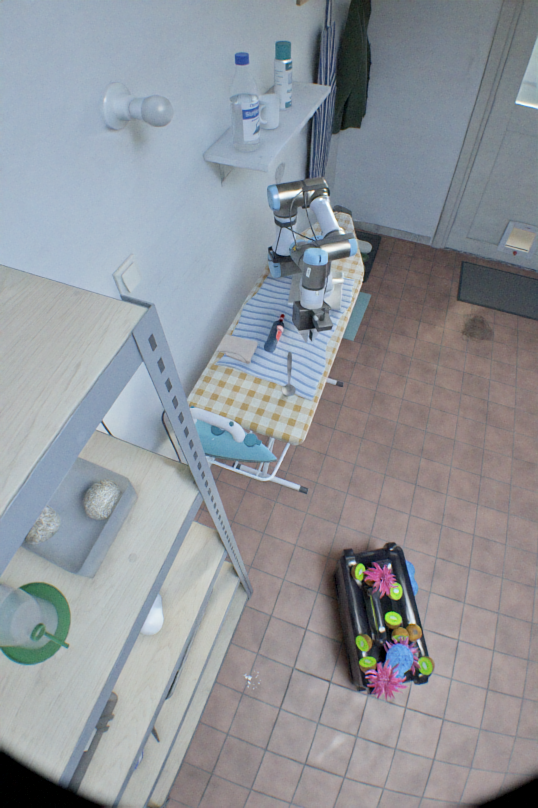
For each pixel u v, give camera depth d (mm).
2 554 289
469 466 2100
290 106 1400
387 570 1457
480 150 2544
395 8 2130
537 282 2930
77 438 348
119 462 728
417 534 1896
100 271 937
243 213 1623
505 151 2504
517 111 2303
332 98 2147
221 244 1511
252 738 1413
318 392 1329
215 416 1133
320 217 1240
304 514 1949
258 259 1937
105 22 724
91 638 560
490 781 1284
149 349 417
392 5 2124
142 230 1044
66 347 374
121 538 649
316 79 1999
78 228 835
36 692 509
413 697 1500
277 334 1423
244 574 1389
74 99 722
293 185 1246
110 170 873
